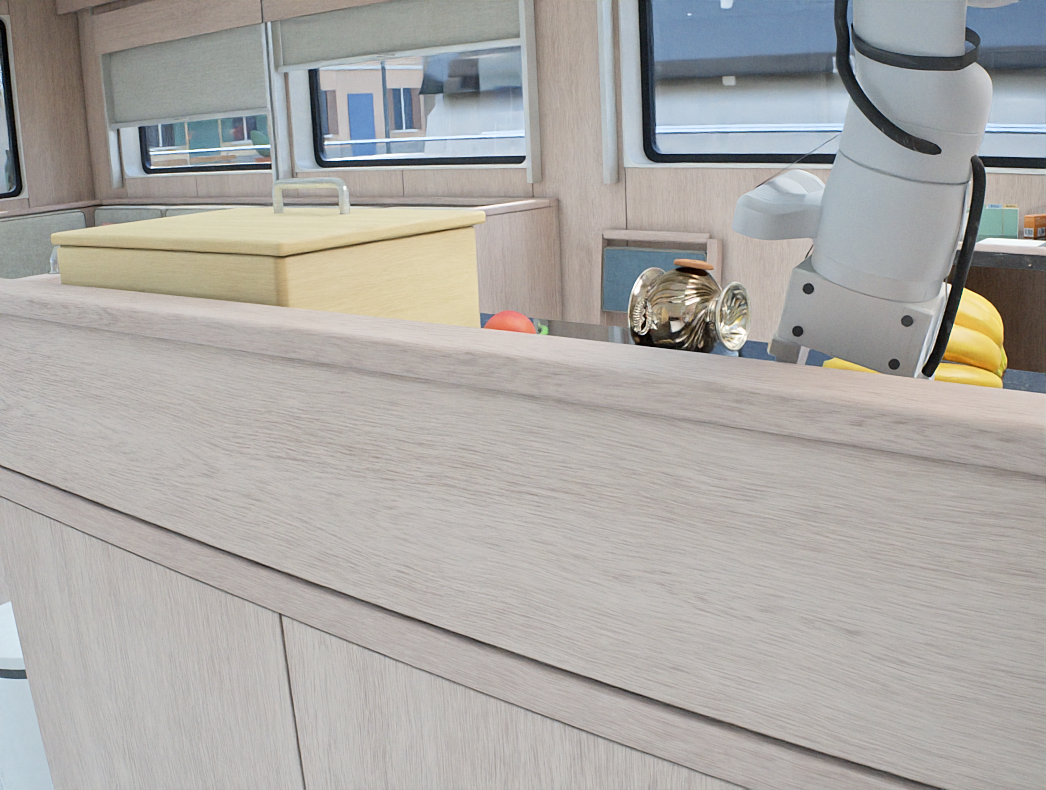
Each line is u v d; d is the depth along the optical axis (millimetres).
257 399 757
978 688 467
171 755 980
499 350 597
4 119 5612
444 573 674
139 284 943
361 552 722
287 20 3928
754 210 547
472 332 651
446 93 6407
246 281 841
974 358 905
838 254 543
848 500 489
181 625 904
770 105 5161
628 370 541
